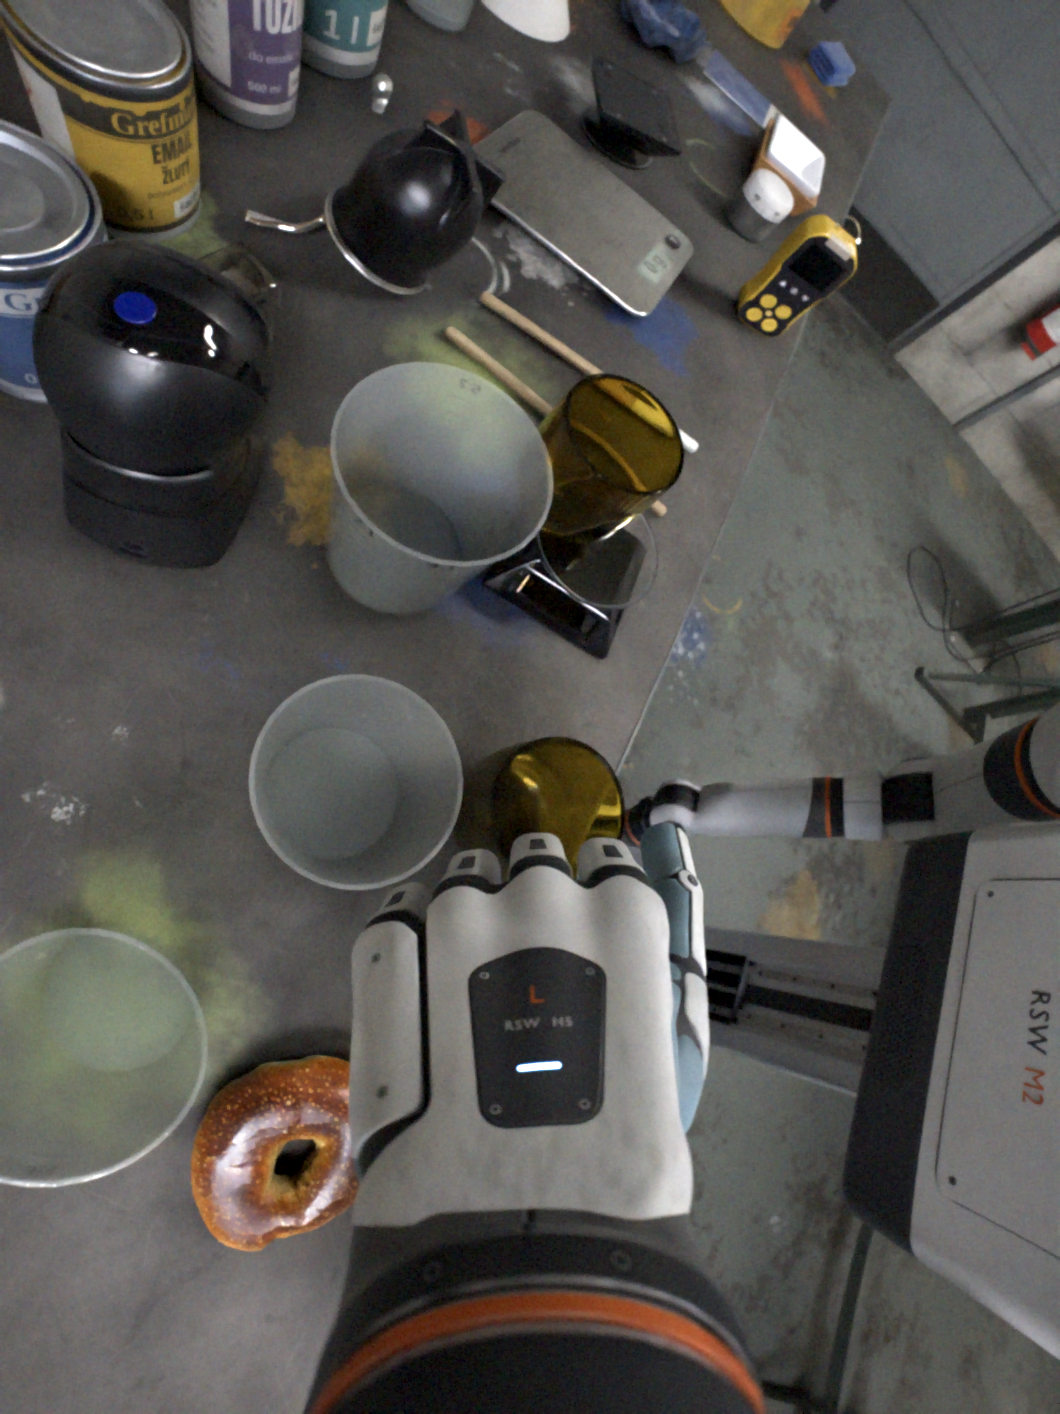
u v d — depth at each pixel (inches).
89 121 11.57
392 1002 5.09
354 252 15.69
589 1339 2.26
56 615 12.17
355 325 16.74
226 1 13.70
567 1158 3.82
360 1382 2.35
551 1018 4.82
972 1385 63.19
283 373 15.52
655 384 21.38
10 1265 9.57
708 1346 2.44
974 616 95.28
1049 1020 12.26
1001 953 13.95
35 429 12.59
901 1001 15.86
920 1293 62.61
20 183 9.92
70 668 12.11
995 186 76.23
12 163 9.93
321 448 15.58
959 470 104.78
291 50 15.17
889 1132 14.28
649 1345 2.29
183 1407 10.13
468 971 5.30
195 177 14.11
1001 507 110.23
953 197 79.41
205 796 12.84
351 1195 11.33
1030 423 99.99
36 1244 9.76
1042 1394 67.90
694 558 20.29
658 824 8.37
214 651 13.52
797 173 27.12
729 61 31.22
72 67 10.71
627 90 22.66
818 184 27.86
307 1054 12.55
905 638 84.19
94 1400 9.66
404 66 19.92
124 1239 10.30
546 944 5.52
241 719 13.50
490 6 22.75
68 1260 9.89
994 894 14.90
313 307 16.28
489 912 5.92
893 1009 15.96
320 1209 11.06
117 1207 10.37
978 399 101.60
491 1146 3.92
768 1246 55.21
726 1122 56.13
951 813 23.23
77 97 11.17
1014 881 14.57
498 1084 4.36
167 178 13.25
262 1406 10.61
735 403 23.12
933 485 98.40
